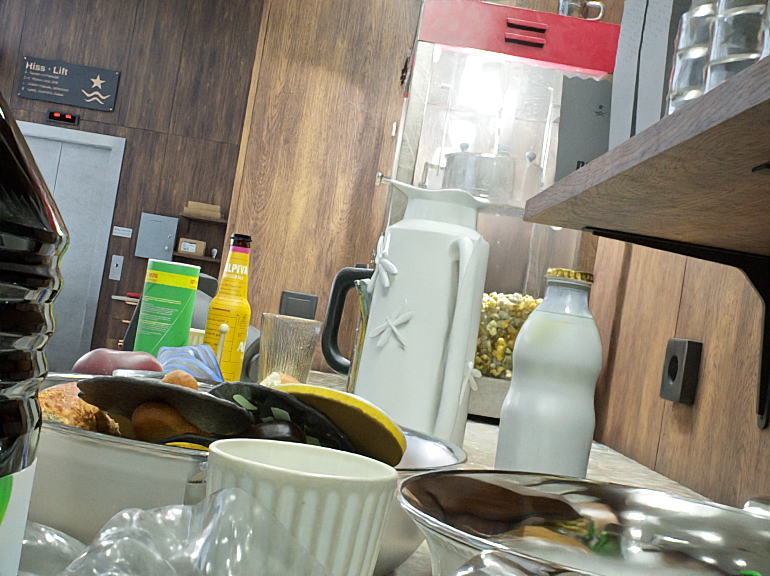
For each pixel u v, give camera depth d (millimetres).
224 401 489
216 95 8456
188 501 484
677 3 832
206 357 1037
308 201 2414
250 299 2404
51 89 8392
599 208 933
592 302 1937
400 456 507
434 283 875
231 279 1299
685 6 832
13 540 119
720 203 796
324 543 366
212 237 8426
